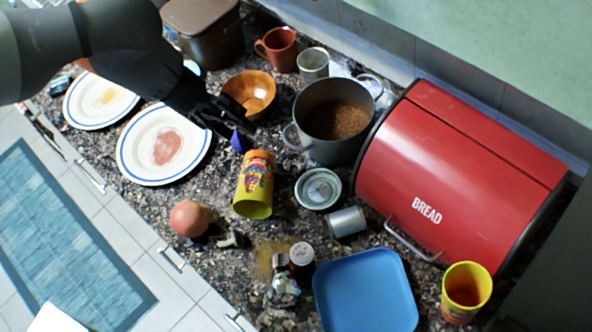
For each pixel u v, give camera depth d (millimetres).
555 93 401
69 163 2423
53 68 672
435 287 932
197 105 888
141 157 1215
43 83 680
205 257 1050
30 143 2549
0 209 2350
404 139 937
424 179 910
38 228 2248
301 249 917
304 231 1042
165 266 2039
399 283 947
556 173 824
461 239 878
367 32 1084
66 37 666
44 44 652
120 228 2173
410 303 920
